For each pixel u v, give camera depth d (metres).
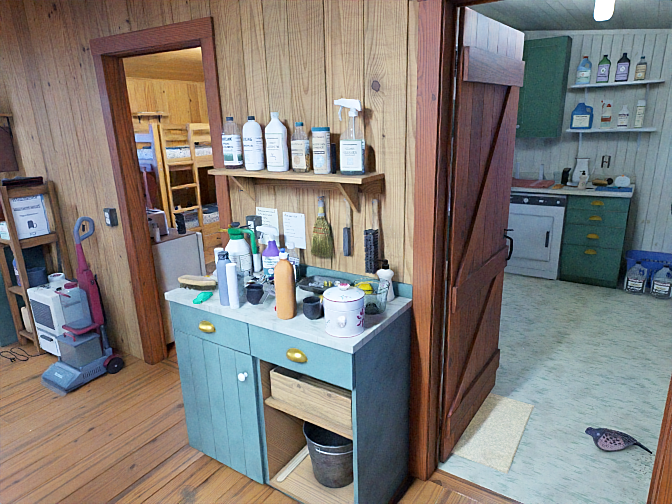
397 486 2.109
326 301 1.609
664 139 4.318
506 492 2.080
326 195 2.062
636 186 4.528
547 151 4.876
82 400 2.863
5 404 2.853
